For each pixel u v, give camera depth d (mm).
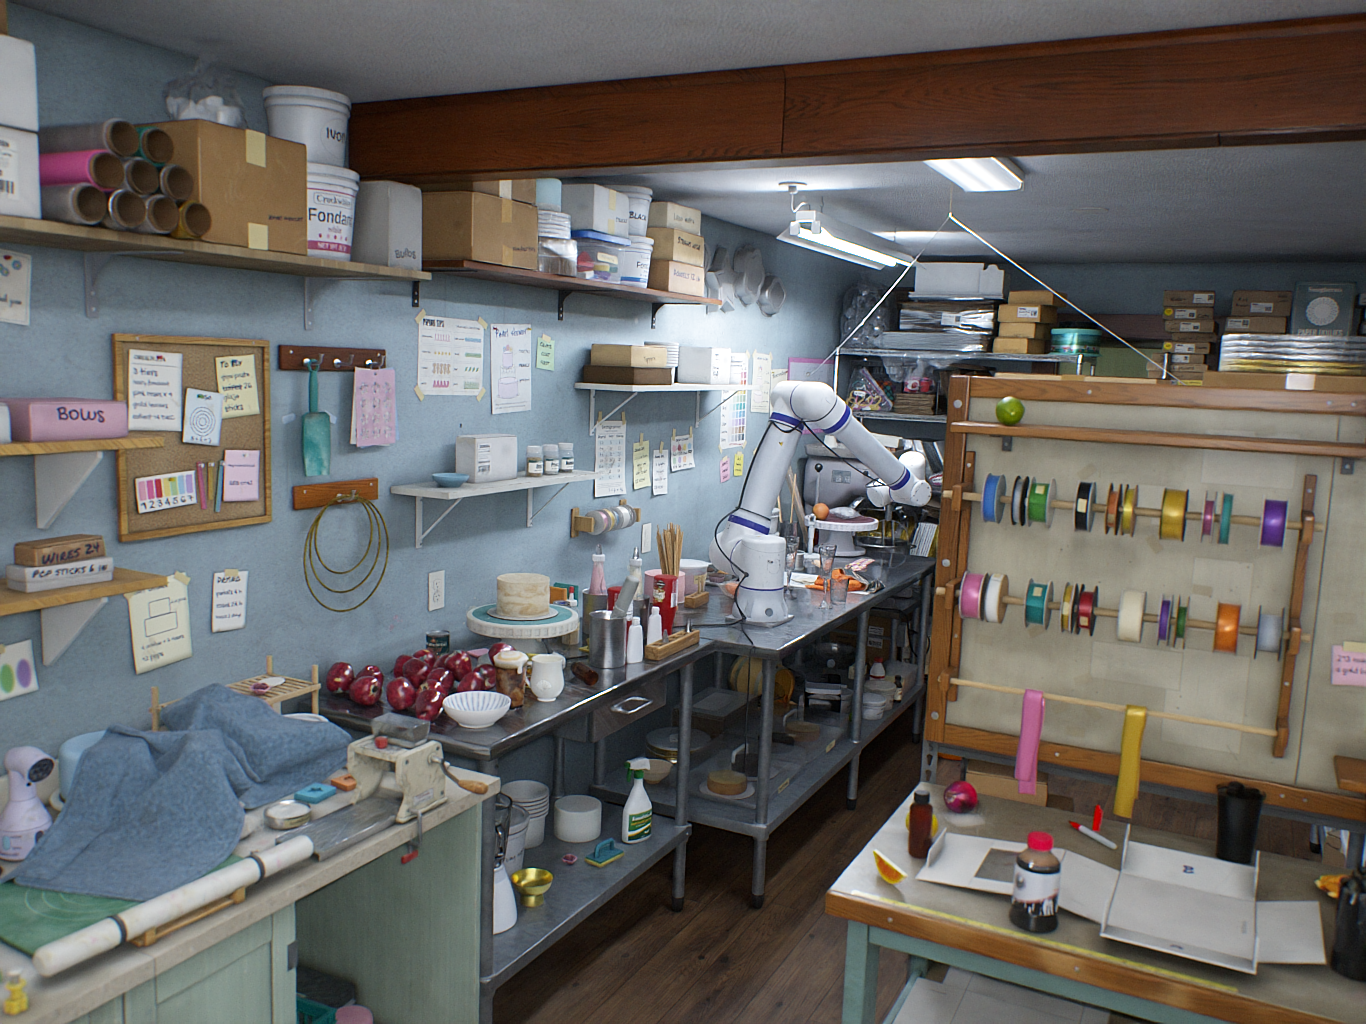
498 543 3623
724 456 5108
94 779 2159
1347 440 2115
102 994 1664
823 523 5361
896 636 5683
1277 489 2177
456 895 2598
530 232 3175
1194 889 2061
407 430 3180
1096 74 2055
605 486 4179
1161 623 2177
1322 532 2150
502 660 2835
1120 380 2406
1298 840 4552
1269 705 2225
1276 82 1928
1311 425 2139
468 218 2939
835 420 4005
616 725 3181
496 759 2700
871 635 5780
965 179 3284
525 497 3732
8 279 2131
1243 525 2211
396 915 2692
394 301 3081
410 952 2684
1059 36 2041
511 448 3421
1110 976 1787
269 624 2796
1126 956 1818
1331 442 2089
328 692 3003
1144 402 2256
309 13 2080
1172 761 2319
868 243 4392
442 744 2670
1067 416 2339
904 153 2259
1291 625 2102
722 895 3888
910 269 6506
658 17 2021
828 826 4508
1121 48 2027
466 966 2608
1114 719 2362
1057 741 2421
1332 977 1778
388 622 3189
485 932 2750
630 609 3416
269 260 2313
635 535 4434
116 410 2150
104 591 2135
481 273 3151
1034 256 5824
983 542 2447
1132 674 2336
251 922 1911
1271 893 2064
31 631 2244
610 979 3334
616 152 2522
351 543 3025
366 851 2154
